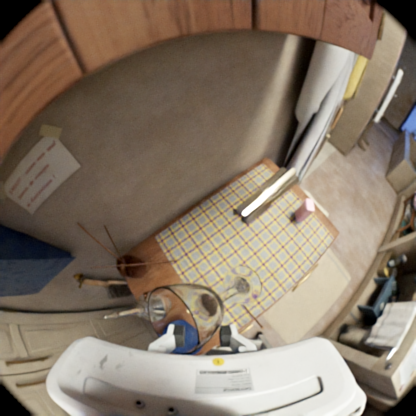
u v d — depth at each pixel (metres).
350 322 0.775
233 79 0.228
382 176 1.377
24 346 0.150
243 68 0.215
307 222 0.437
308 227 0.430
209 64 0.183
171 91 0.193
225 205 0.482
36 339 0.221
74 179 0.195
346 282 1.007
